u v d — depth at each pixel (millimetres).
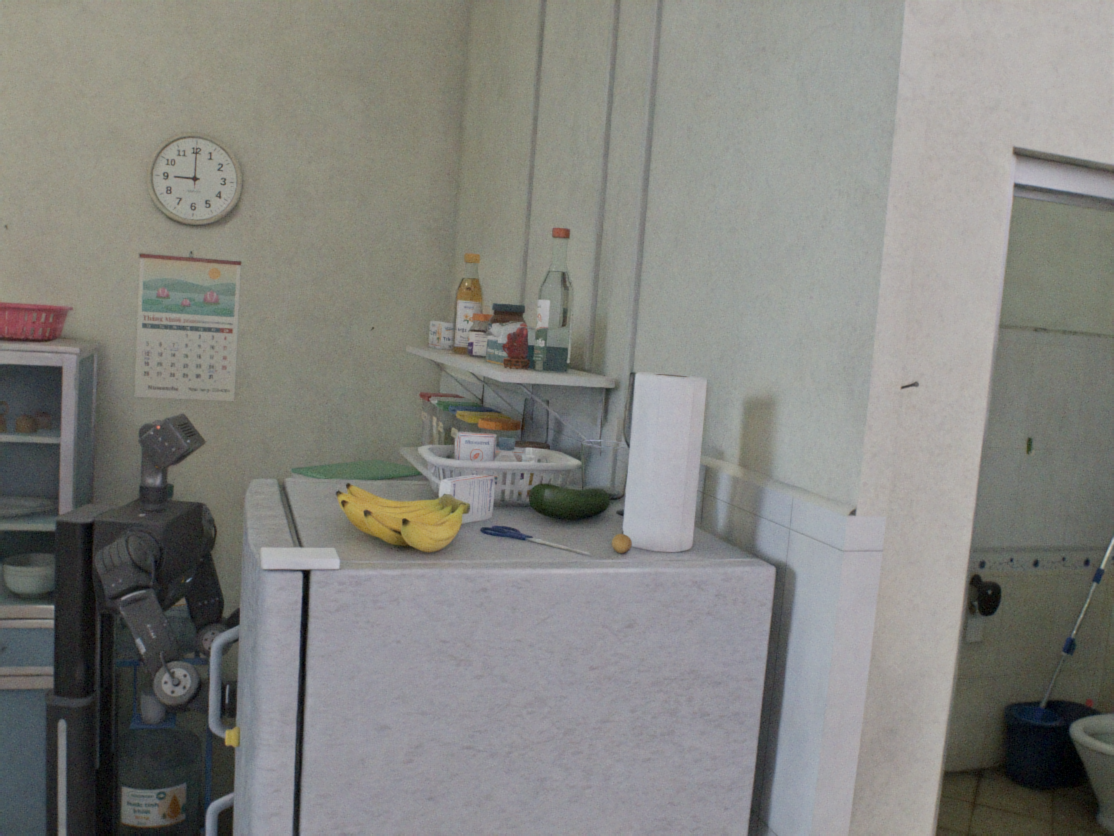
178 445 2280
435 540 1171
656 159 1786
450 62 3318
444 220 3372
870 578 1198
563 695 1180
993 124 1190
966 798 4067
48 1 2925
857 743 1220
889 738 1245
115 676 2452
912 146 1149
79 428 2796
